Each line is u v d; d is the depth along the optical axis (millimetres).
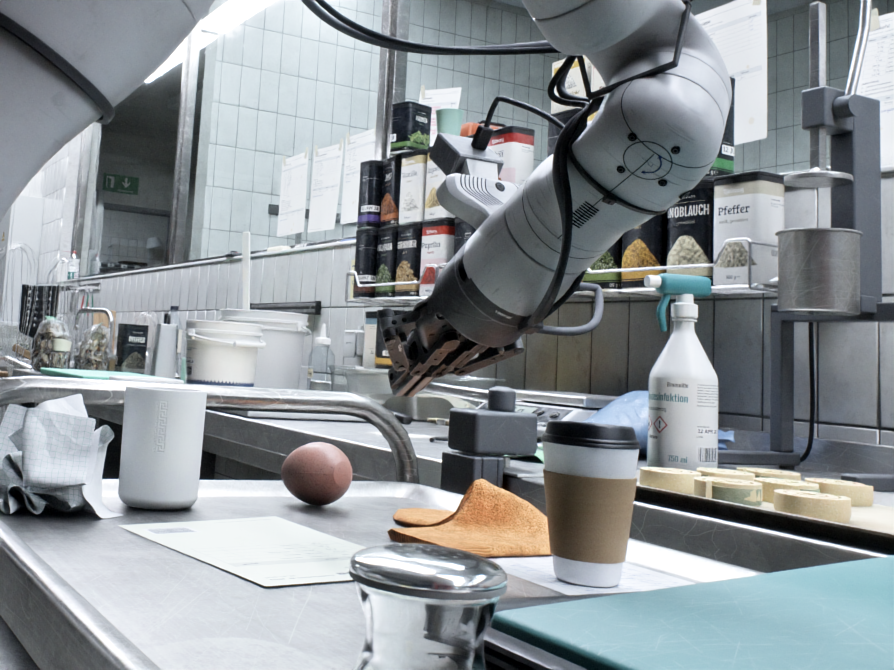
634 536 1024
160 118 7901
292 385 2762
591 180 595
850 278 1392
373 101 5255
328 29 5174
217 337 2504
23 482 805
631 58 603
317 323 3224
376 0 5317
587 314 2142
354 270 2822
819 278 1394
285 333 2740
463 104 5504
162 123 8074
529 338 2300
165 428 870
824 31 1481
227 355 2502
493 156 781
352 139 3373
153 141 8261
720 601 473
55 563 640
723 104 574
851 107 1433
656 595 483
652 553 775
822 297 1389
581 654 402
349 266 3086
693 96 554
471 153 772
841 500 921
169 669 446
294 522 857
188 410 879
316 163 3591
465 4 5569
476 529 820
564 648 410
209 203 4806
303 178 3670
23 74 431
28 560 589
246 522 830
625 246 1935
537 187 646
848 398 1597
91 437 832
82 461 821
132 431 878
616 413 1584
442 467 1250
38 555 652
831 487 1075
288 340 2746
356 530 838
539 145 5710
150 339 4669
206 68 4991
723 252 1729
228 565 663
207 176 4814
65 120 440
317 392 1080
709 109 555
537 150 5700
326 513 918
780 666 382
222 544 736
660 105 551
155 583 605
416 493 1059
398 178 2716
